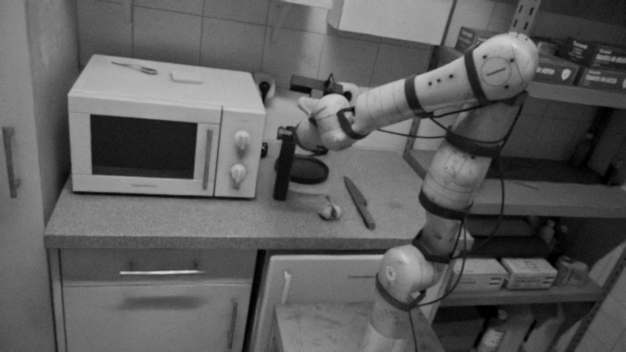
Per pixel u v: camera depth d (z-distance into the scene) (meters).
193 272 1.189
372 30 1.481
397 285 0.893
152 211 1.199
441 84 0.724
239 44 1.548
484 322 2.221
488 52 0.672
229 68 1.578
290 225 1.263
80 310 1.211
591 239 2.103
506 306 2.089
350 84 1.696
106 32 1.434
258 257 1.403
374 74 1.717
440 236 0.876
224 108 1.186
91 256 1.144
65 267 1.141
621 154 1.983
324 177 1.515
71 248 1.076
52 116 1.156
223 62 1.563
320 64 1.649
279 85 1.649
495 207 1.595
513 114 1.958
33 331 1.279
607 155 2.047
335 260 1.290
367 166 1.702
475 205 1.568
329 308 1.202
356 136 0.849
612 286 1.978
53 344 1.316
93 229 1.090
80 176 1.173
